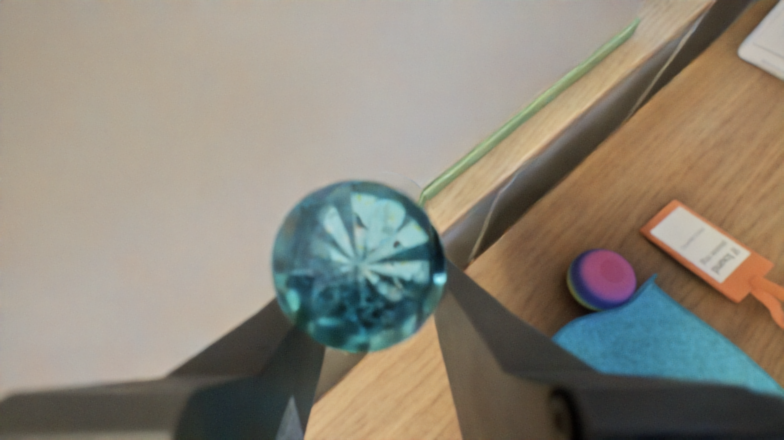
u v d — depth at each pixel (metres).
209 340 0.268
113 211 0.148
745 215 0.398
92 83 0.114
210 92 0.142
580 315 0.359
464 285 0.102
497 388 0.075
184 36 0.123
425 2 0.186
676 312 0.356
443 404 0.330
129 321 0.198
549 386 0.056
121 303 0.185
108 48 0.111
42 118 0.112
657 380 0.056
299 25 0.148
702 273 0.360
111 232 0.154
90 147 0.126
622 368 0.337
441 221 0.356
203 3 0.120
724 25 0.713
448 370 0.107
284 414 0.083
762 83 0.471
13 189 0.119
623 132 0.445
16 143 0.112
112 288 0.175
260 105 0.161
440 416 0.326
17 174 0.117
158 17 0.114
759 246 0.384
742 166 0.423
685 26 0.468
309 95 0.176
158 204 0.160
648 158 0.429
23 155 0.115
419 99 0.241
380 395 0.333
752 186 0.412
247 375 0.070
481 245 0.539
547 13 0.279
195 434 0.051
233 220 0.199
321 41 0.160
